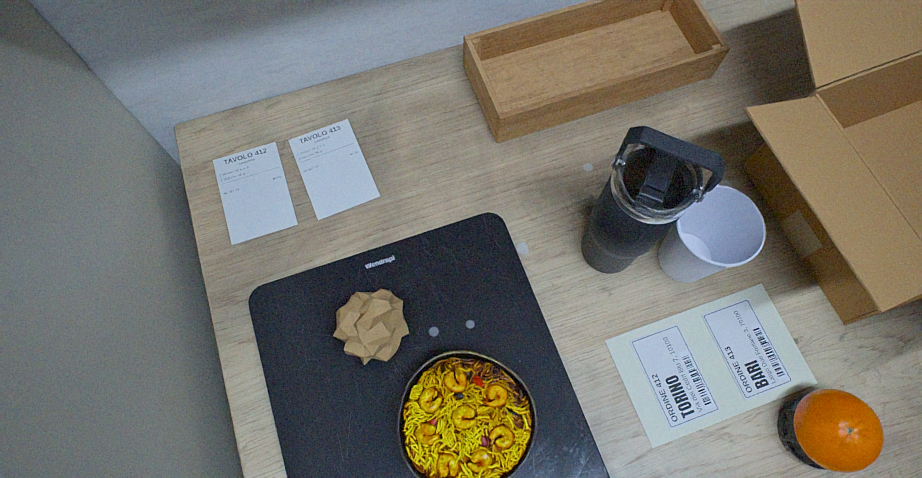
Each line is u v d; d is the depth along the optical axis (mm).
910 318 678
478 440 544
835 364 658
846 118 725
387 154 752
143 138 736
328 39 728
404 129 766
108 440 446
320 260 699
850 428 559
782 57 813
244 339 664
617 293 687
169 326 628
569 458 592
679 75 761
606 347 663
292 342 633
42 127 499
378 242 708
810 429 577
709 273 636
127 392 497
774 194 711
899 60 611
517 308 648
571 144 760
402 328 607
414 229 714
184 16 625
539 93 779
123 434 470
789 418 618
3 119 446
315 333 637
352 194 729
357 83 792
